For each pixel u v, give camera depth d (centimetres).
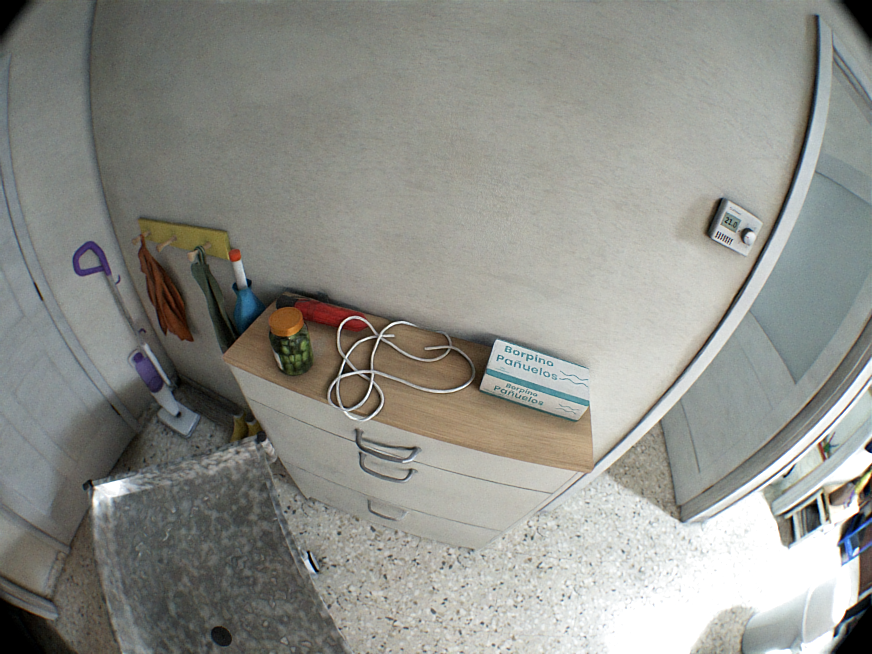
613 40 32.3
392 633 86.2
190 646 29.8
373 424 61.2
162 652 24.2
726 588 83.5
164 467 58.0
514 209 56.5
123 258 103.6
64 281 71.4
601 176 47.9
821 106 16.5
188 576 44.4
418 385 65.4
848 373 45.5
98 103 53.1
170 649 26.2
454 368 70.2
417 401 62.3
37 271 54.8
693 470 131.8
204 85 50.1
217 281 91.6
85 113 53.3
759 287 46.2
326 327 74.7
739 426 108.2
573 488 113.5
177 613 35.3
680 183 43.3
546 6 31.8
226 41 42.6
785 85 20.6
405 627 89.0
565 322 68.8
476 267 66.3
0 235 31.1
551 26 34.0
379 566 109.3
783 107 23.8
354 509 112.8
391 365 68.6
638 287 58.4
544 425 60.9
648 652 68.6
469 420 60.3
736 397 116.8
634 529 125.5
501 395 64.3
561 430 60.2
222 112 54.6
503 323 73.4
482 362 72.5
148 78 48.2
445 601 99.9
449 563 113.8
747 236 40.1
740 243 42.7
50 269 62.3
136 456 115.5
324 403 61.5
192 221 78.1
